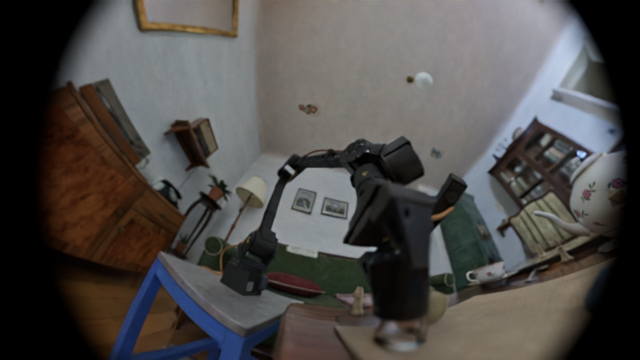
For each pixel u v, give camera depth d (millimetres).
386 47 960
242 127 1543
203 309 80
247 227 1380
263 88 1502
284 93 1558
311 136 2040
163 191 457
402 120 1590
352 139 1973
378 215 88
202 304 84
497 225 999
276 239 344
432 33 671
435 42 733
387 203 81
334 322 100
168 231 405
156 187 437
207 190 1136
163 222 374
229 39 642
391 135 1796
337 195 2079
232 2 374
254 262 263
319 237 1541
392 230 85
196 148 745
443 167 1966
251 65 1146
